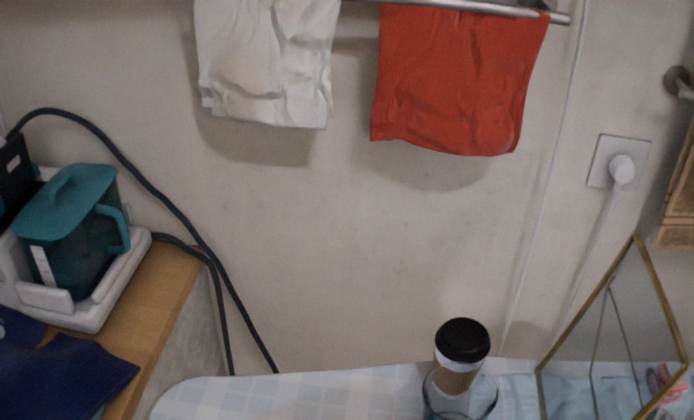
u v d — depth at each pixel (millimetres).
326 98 617
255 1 554
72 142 799
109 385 625
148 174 816
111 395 618
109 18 670
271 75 604
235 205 829
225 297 953
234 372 1031
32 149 818
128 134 777
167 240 870
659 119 646
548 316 880
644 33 583
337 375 679
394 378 677
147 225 879
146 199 846
